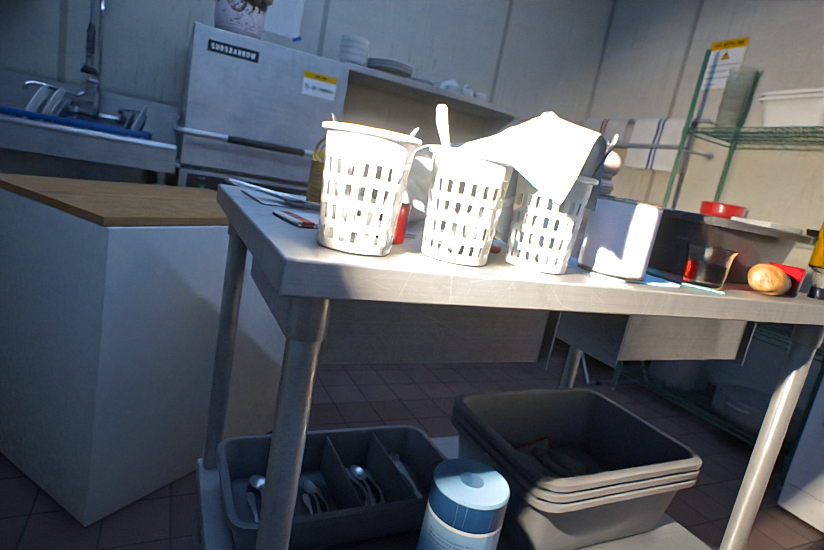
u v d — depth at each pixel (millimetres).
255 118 2063
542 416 1405
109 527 1218
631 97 3368
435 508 795
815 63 2426
